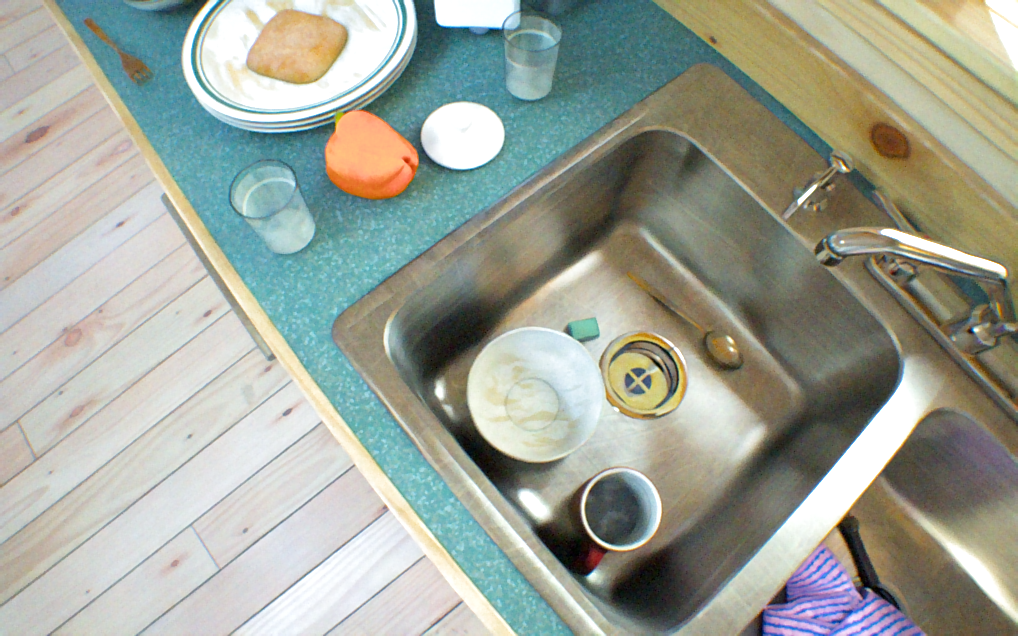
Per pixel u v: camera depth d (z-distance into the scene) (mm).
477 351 724
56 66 1821
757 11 576
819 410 653
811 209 576
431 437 499
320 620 1254
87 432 1388
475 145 588
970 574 623
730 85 638
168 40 663
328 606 1265
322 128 612
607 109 625
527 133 612
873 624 563
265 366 1459
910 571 634
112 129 1722
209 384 1440
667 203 715
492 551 470
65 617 1232
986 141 481
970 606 618
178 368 1453
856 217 582
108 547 1292
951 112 492
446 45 655
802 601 612
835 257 428
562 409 693
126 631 1227
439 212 577
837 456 500
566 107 625
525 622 450
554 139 610
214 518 1326
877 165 576
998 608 612
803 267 591
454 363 717
